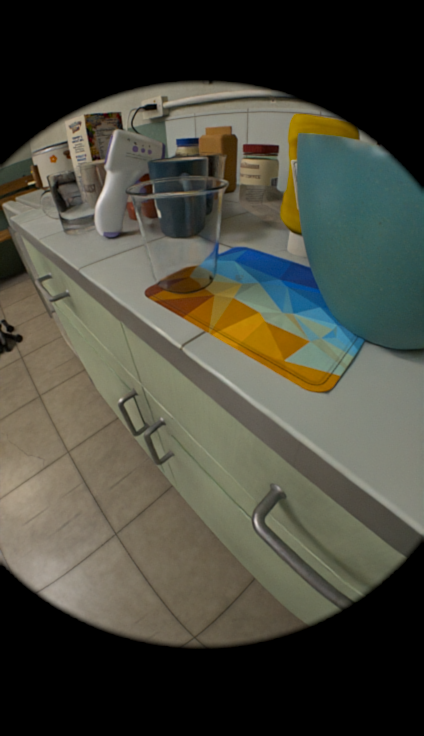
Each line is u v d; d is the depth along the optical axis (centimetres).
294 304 21.0
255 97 48.1
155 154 30.7
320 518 17.4
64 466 93.9
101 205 32.2
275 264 26.6
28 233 44.3
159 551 73.4
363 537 14.3
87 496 85.8
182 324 19.9
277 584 41.9
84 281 28.9
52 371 131.2
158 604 62.9
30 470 92.4
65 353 141.1
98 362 58.7
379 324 14.0
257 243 31.7
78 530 77.6
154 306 21.9
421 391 14.2
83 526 78.5
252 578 67.2
